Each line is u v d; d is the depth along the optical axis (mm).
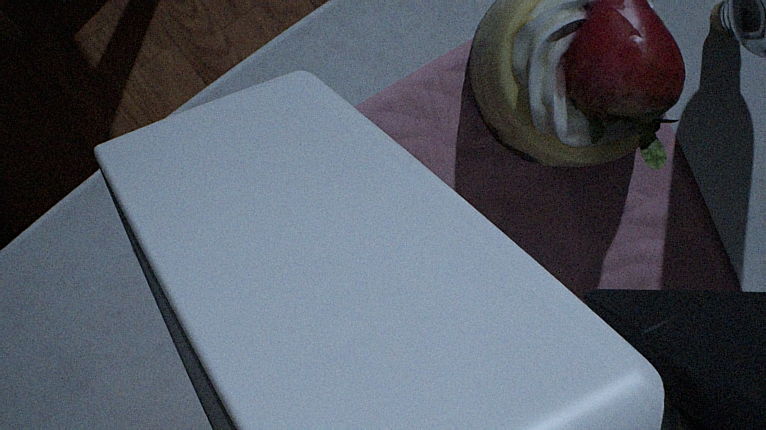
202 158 105
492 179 342
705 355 68
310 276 85
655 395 72
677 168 359
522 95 296
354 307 81
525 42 284
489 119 320
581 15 277
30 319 316
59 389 329
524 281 82
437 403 72
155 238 93
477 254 85
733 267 383
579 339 76
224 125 110
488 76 300
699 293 80
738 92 353
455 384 73
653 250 370
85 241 311
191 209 97
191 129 111
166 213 97
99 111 939
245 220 94
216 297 85
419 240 88
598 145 308
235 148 105
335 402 73
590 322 77
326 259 87
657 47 272
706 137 357
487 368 74
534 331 77
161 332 331
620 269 370
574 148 306
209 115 113
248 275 87
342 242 89
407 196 94
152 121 959
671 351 73
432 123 328
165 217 96
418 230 89
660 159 292
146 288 324
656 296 85
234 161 103
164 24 922
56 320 319
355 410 72
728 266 382
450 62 321
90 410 335
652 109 283
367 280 84
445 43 318
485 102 314
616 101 279
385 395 73
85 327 323
